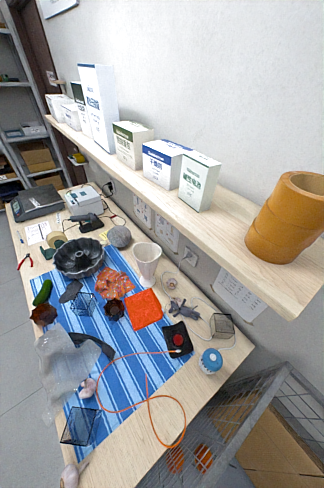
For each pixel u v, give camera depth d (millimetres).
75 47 941
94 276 954
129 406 596
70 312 813
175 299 812
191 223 419
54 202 1284
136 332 762
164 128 659
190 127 564
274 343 666
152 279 919
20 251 1061
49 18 1046
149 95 651
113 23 645
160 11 484
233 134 464
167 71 546
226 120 464
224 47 399
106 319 794
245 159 466
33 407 1229
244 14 349
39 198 1312
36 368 1385
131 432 555
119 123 597
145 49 578
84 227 1211
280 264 338
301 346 572
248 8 341
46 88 1994
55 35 1077
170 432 558
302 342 563
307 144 355
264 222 313
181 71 508
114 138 637
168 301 868
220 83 438
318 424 658
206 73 455
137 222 1278
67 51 1037
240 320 777
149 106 675
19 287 1870
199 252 812
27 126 2453
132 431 557
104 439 543
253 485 942
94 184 1674
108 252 1078
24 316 1661
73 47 959
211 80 452
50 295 868
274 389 525
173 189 530
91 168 1642
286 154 390
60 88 1393
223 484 941
